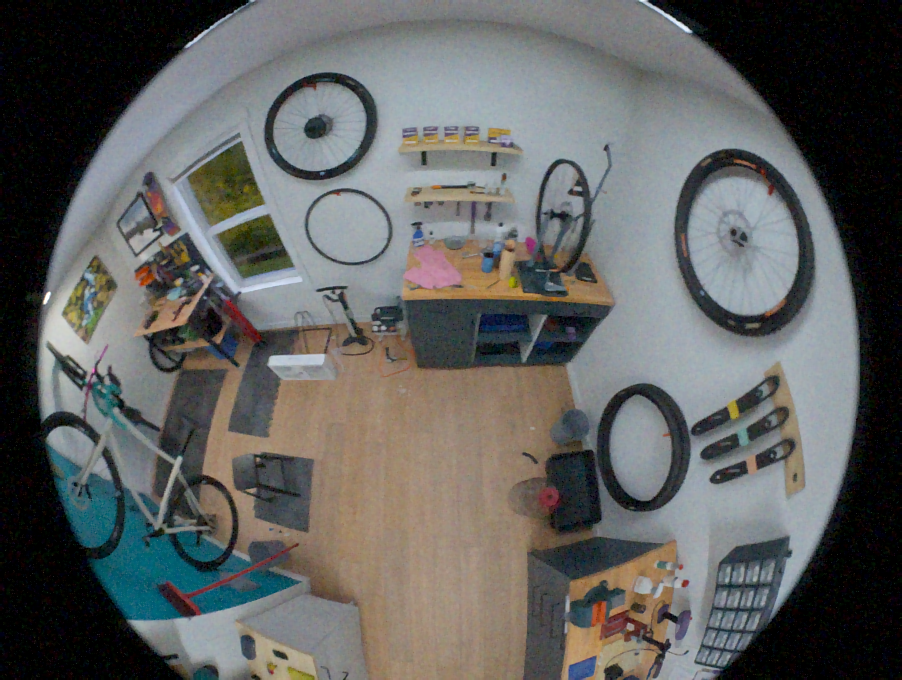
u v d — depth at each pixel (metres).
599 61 0.437
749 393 0.431
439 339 1.747
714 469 0.584
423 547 1.474
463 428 1.927
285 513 1.518
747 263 0.404
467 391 2.084
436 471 1.761
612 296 1.437
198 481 0.932
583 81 0.600
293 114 0.742
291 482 1.655
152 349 1.651
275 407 1.982
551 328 1.822
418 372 2.172
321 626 0.750
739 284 0.472
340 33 0.342
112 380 0.340
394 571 1.370
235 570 0.913
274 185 1.126
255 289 1.897
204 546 1.010
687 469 0.730
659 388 0.982
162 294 1.472
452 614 1.195
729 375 0.568
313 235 1.547
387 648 0.999
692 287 0.683
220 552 1.074
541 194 1.247
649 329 1.101
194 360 2.241
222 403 1.971
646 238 1.004
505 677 0.818
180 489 0.758
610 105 0.685
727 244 0.483
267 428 1.871
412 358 2.227
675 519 0.736
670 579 0.527
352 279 1.973
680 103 0.321
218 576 0.707
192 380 2.087
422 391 2.083
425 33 0.437
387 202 1.399
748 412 0.452
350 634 0.867
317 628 0.716
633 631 0.379
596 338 1.684
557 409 1.994
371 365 2.206
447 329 1.650
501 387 2.100
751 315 0.401
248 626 0.456
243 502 1.511
